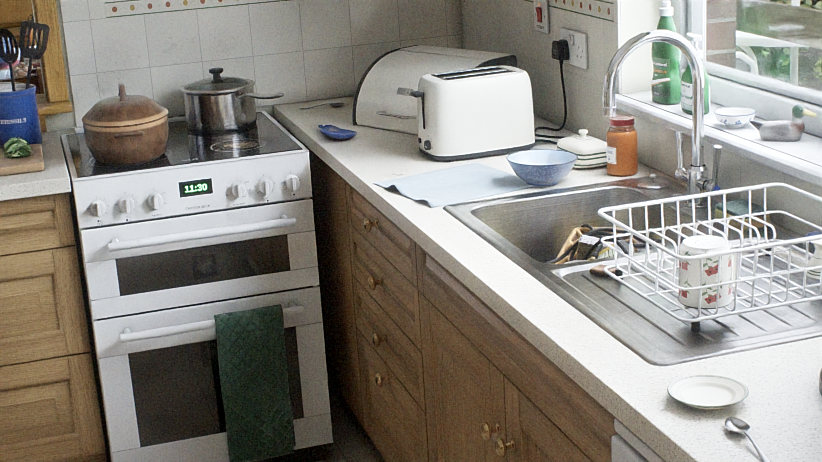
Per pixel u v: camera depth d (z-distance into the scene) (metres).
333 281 3.552
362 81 3.502
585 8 3.090
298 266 3.365
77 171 3.205
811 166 2.260
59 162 3.293
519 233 2.697
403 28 3.921
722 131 2.572
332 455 3.627
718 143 2.525
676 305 1.981
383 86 3.438
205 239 3.270
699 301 1.908
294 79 3.861
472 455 2.532
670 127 2.706
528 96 3.071
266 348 3.314
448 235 2.475
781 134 2.439
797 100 2.544
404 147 3.220
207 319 3.328
